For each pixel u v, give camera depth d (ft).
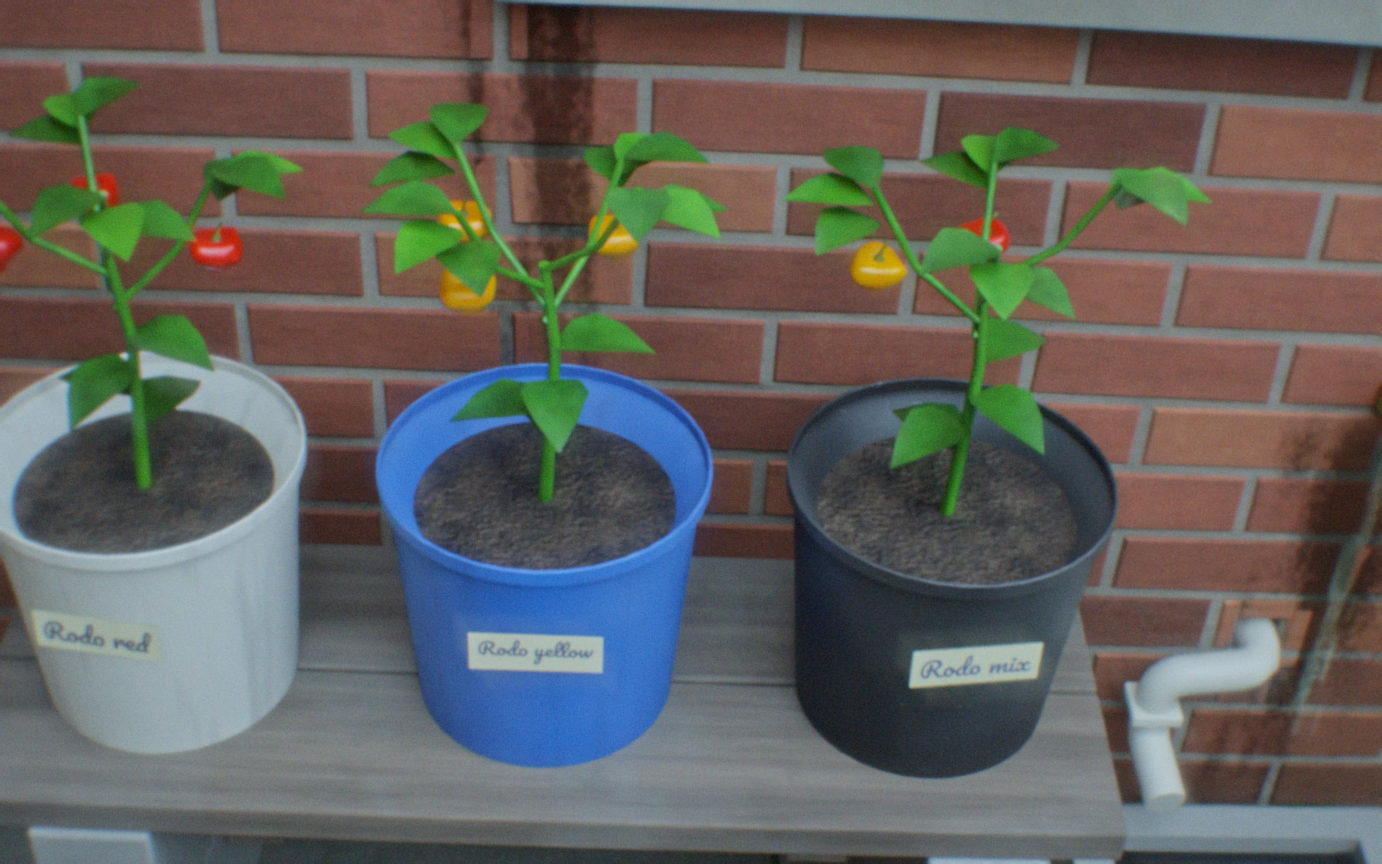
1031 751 5.257
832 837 5.037
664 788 5.098
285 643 5.193
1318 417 5.635
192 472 5.027
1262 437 5.682
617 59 4.925
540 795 5.060
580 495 5.024
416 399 5.593
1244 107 5.011
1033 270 4.245
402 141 4.583
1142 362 5.513
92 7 4.822
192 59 4.927
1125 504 5.838
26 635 5.426
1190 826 6.362
